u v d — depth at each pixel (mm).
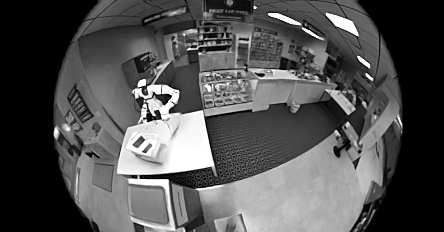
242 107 2464
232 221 795
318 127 2305
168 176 1475
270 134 2168
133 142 733
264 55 4558
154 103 1285
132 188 455
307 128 2283
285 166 1653
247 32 3635
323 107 3012
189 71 4568
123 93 1498
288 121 2443
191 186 1412
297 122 2425
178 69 4911
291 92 2536
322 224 600
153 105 1306
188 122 1420
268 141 2047
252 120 2440
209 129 2234
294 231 736
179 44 6635
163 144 1044
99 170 985
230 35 3457
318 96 3011
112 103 1138
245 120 2435
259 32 3654
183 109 2659
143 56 1556
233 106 2367
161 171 915
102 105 850
